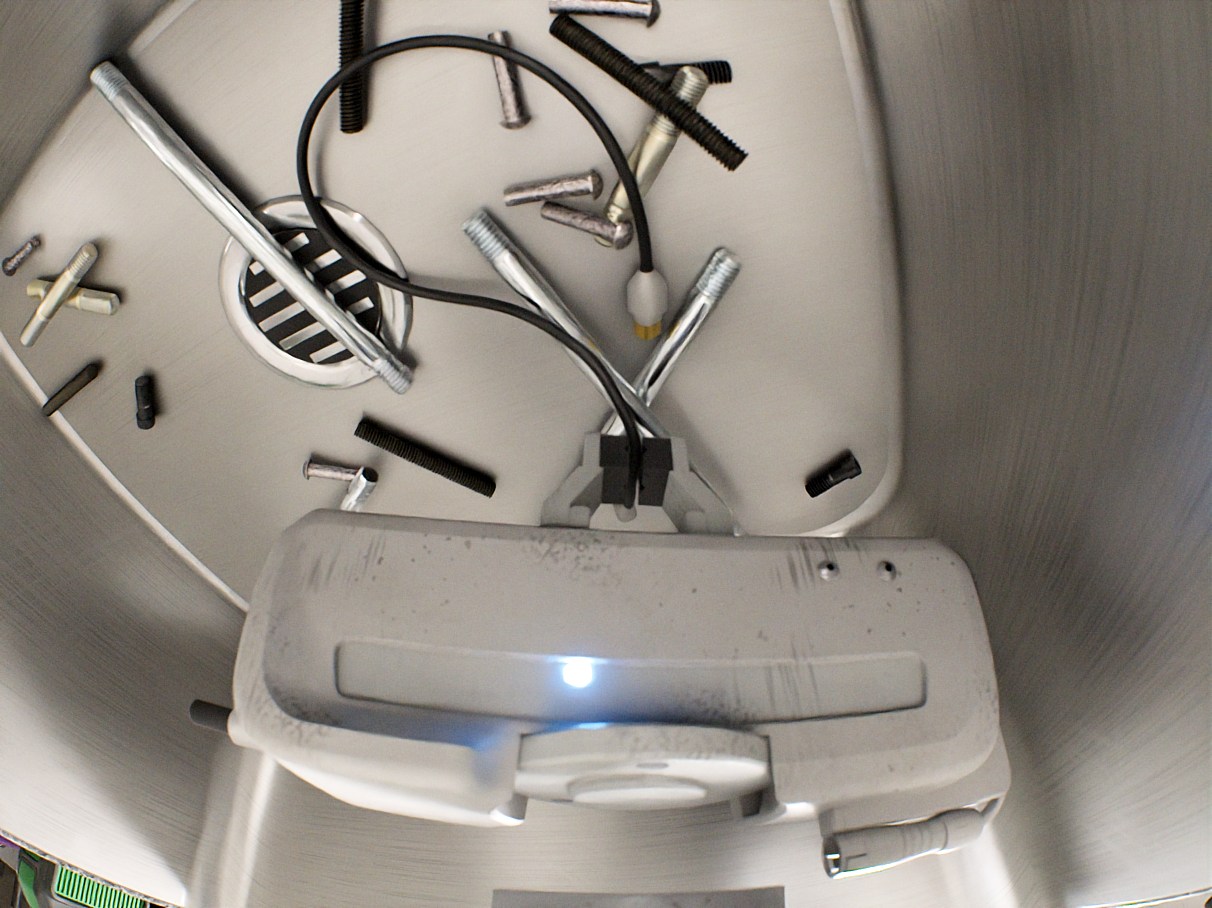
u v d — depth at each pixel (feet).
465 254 0.601
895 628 0.428
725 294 0.643
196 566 0.985
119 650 0.747
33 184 0.443
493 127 0.508
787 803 0.332
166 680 0.830
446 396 0.731
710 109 0.501
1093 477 0.330
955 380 0.548
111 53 0.354
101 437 0.752
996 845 0.489
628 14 0.418
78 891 0.573
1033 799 0.468
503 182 0.549
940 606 0.444
